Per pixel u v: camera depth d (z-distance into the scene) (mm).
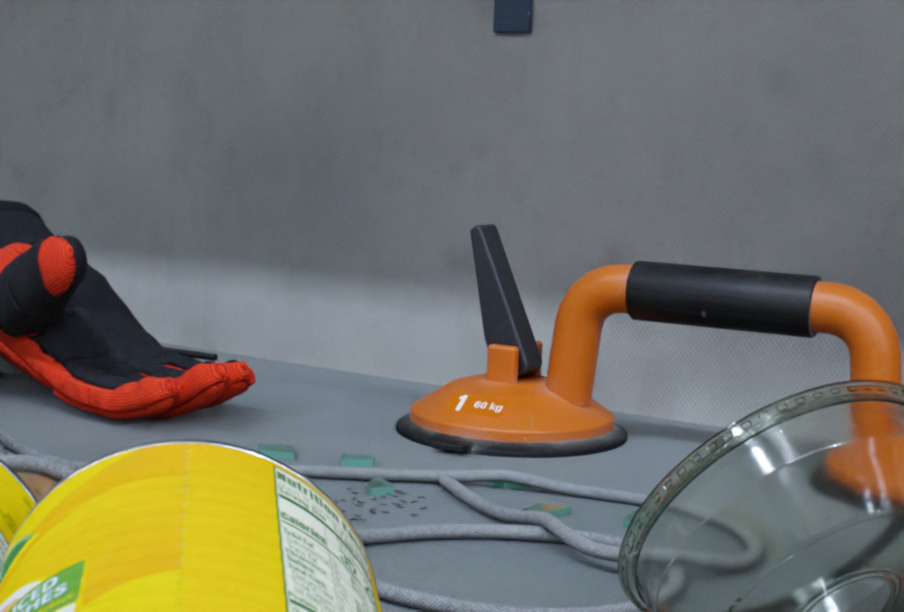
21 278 683
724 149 772
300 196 920
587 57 809
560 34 817
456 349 868
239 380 697
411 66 870
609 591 471
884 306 734
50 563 225
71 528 235
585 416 696
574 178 819
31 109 1043
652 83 791
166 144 976
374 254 893
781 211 759
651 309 674
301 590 220
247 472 257
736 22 763
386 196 886
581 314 692
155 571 212
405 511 561
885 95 725
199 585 208
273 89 925
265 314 941
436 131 864
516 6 823
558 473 639
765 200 763
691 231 786
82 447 639
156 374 674
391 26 875
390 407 776
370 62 885
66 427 679
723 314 658
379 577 474
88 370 700
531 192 834
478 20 844
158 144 980
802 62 746
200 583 209
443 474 600
